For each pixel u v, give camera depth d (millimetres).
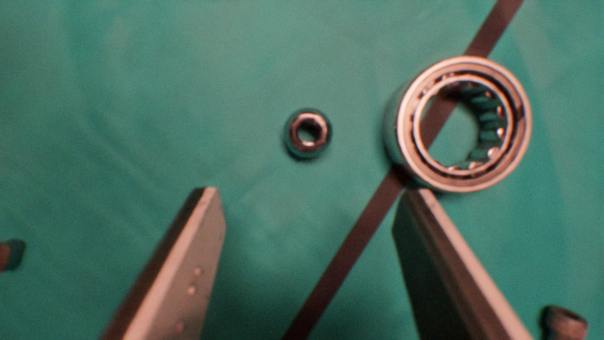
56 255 159
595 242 161
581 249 161
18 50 152
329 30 153
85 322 162
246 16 152
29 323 161
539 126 157
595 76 155
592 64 155
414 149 139
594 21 153
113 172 156
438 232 76
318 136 139
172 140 156
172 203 158
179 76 153
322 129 137
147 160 156
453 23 153
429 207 86
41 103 154
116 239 159
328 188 158
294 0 151
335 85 154
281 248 160
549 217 160
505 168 136
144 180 157
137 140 155
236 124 155
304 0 151
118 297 161
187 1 151
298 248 160
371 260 161
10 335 162
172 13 151
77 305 161
